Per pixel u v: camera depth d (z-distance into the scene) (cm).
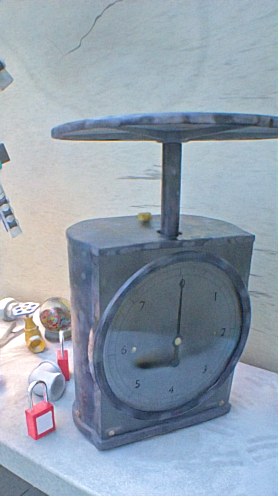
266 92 48.9
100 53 61.6
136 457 50.2
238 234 42.8
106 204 75.8
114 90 63.3
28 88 74.5
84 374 49.2
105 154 70.7
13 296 107.8
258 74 48.5
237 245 42.9
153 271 41.0
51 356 76.4
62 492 49.7
